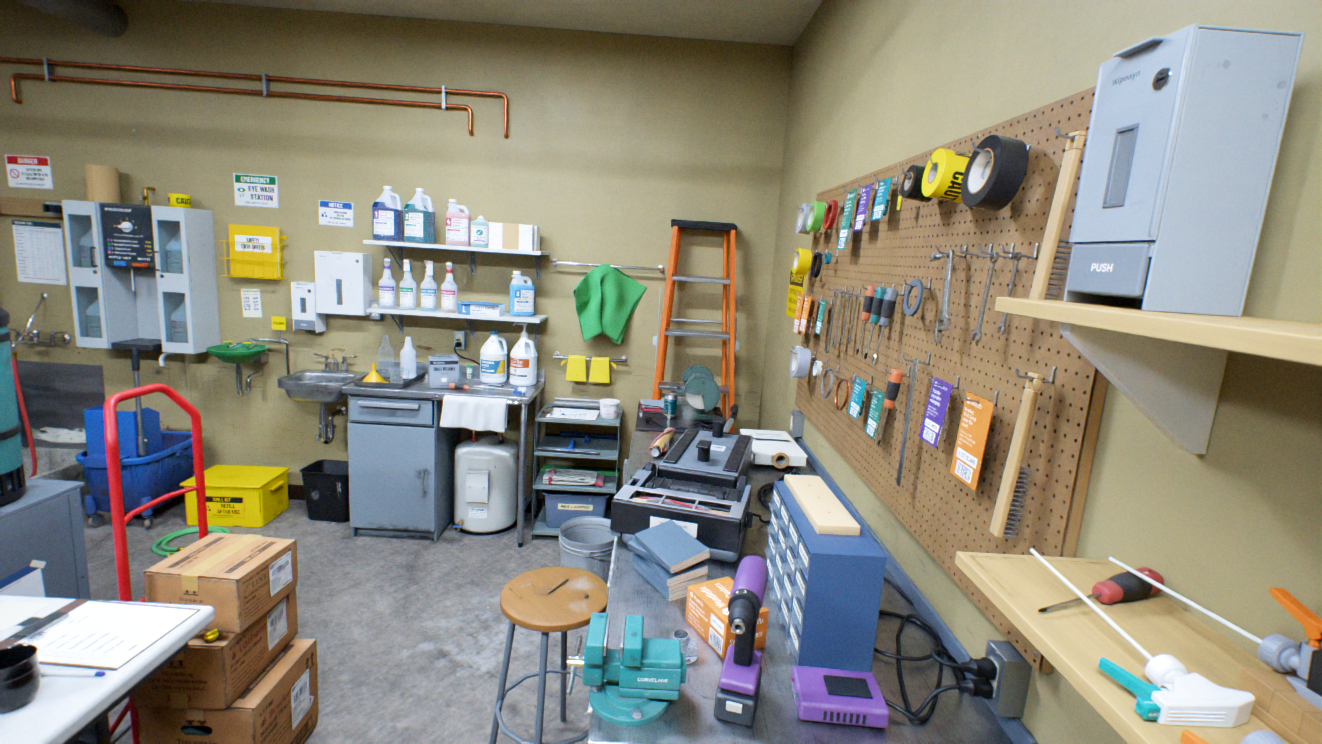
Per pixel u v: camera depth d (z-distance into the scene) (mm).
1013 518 1047
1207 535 749
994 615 1141
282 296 3687
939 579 1409
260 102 3496
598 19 3275
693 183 3602
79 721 1194
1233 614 710
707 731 1061
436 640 2624
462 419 3247
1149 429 845
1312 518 633
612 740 1028
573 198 3609
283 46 3446
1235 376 725
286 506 3755
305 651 2016
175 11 3409
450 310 3511
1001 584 804
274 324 3628
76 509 1873
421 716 2201
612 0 3015
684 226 3498
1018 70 1217
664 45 3470
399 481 3398
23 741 1119
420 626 2711
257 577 1820
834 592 1214
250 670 1838
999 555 887
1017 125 1165
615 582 1519
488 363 3549
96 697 1236
